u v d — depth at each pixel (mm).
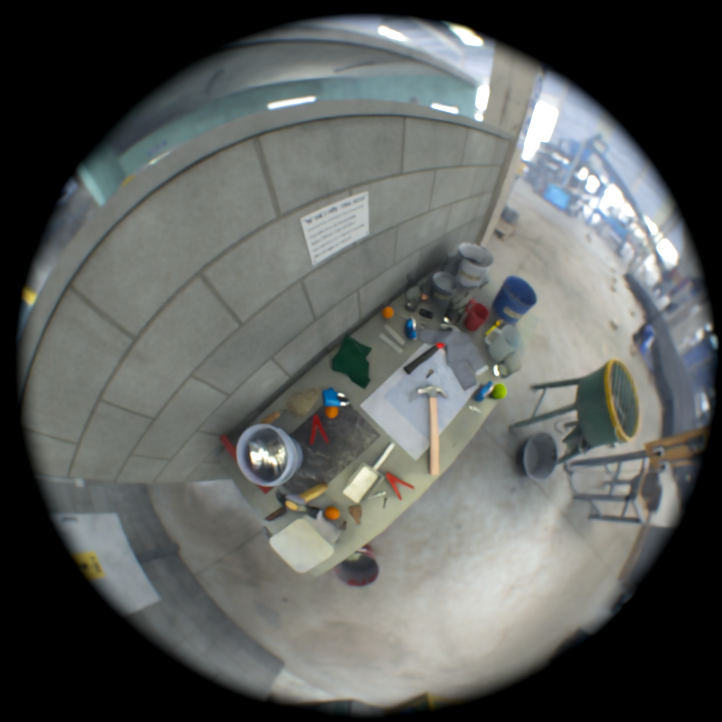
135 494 1026
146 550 671
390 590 1008
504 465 1369
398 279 941
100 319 160
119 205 89
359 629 812
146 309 246
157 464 468
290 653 591
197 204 206
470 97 1654
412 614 875
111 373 223
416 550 1156
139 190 102
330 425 780
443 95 1947
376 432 766
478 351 878
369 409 801
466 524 1210
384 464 721
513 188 3935
